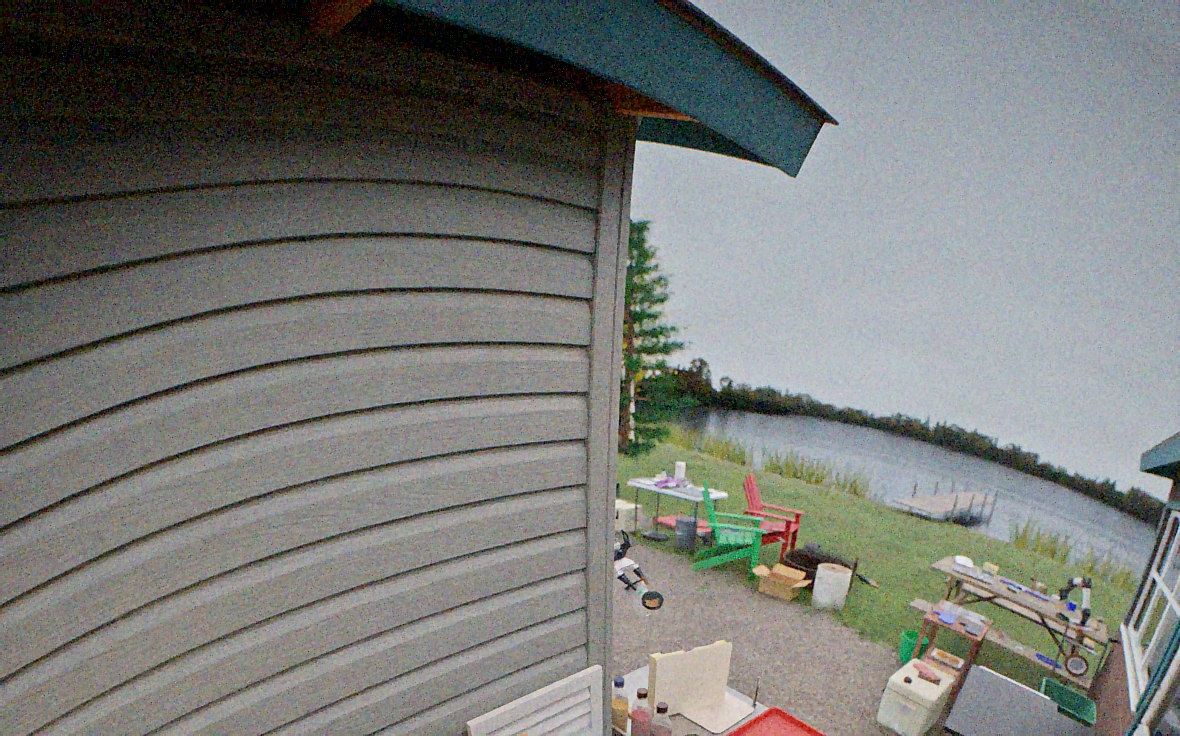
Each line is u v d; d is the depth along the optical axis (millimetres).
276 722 786
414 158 434
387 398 672
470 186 529
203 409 462
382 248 513
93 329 270
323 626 786
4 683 357
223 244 338
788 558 5903
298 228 400
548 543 1083
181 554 539
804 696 3691
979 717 2071
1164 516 2694
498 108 446
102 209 189
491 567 999
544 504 1018
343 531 736
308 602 745
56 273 191
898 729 3379
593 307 830
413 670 985
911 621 5104
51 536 354
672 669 1685
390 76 306
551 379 869
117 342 311
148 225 243
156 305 321
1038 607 3809
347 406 631
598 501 1106
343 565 765
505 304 718
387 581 853
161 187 223
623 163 650
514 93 434
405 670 958
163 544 512
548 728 1319
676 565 5788
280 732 808
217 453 518
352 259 491
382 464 729
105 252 223
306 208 386
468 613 1016
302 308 491
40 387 251
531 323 771
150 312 320
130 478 428
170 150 198
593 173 644
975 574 4346
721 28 309
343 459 674
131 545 473
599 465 1056
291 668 780
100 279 242
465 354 728
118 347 315
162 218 251
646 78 373
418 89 349
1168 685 1743
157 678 583
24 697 388
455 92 386
